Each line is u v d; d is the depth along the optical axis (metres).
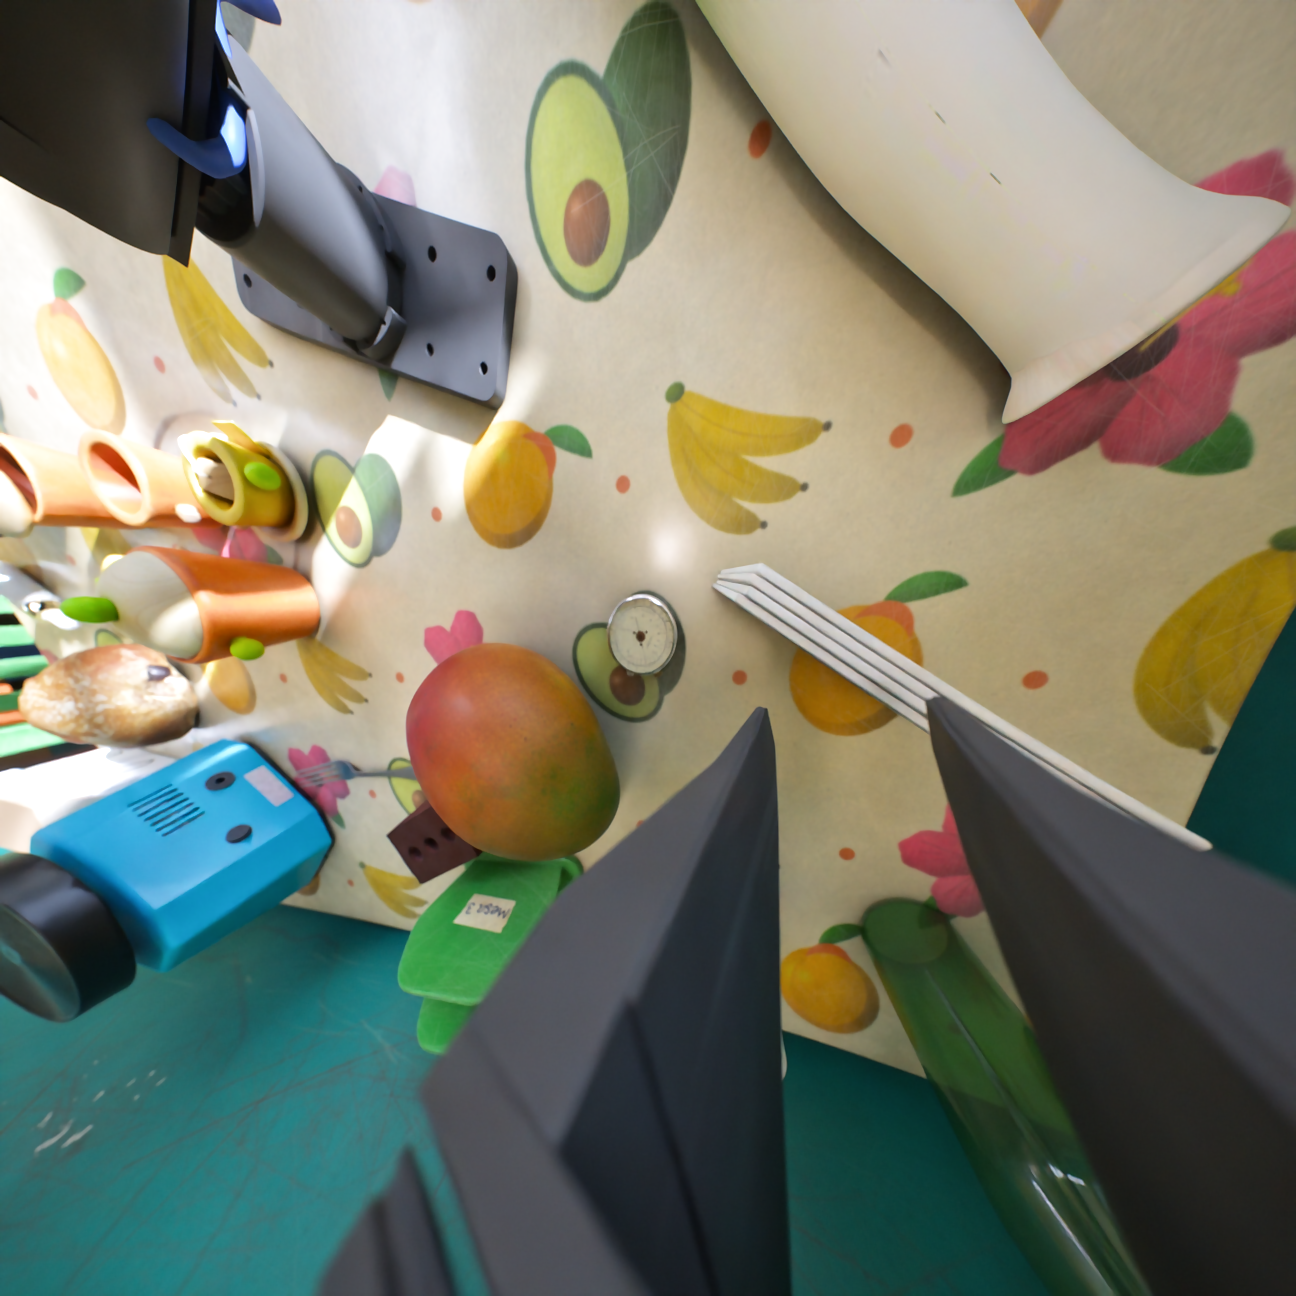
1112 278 0.107
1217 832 0.193
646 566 0.197
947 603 0.164
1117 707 0.159
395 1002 0.319
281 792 0.330
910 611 0.169
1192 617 0.147
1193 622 0.147
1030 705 0.167
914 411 0.149
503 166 0.166
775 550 0.177
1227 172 0.121
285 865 0.315
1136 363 0.133
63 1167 0.265
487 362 0.181
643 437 0.180
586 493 0.195
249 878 0.297
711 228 0.152
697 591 0.193
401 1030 0.299
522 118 0.160
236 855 0.294
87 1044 0.327
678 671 0.209
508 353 0.185
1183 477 0.137
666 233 0.156
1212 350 0.129
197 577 0.205
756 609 0.083
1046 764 0.076
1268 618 0.143
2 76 0.095
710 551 0.186
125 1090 0.294
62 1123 0.285
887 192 0.120
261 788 0.324
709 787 0.058
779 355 0.156
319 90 0.180
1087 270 0.109
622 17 0.145
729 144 0.144
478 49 0.159
